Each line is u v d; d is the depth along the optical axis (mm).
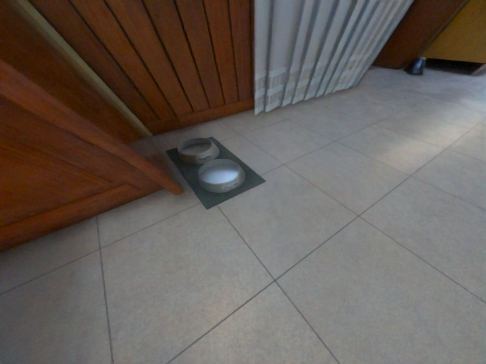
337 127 725
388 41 1367
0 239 301
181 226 395
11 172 221
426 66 1497
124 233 385
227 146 636
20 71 135
